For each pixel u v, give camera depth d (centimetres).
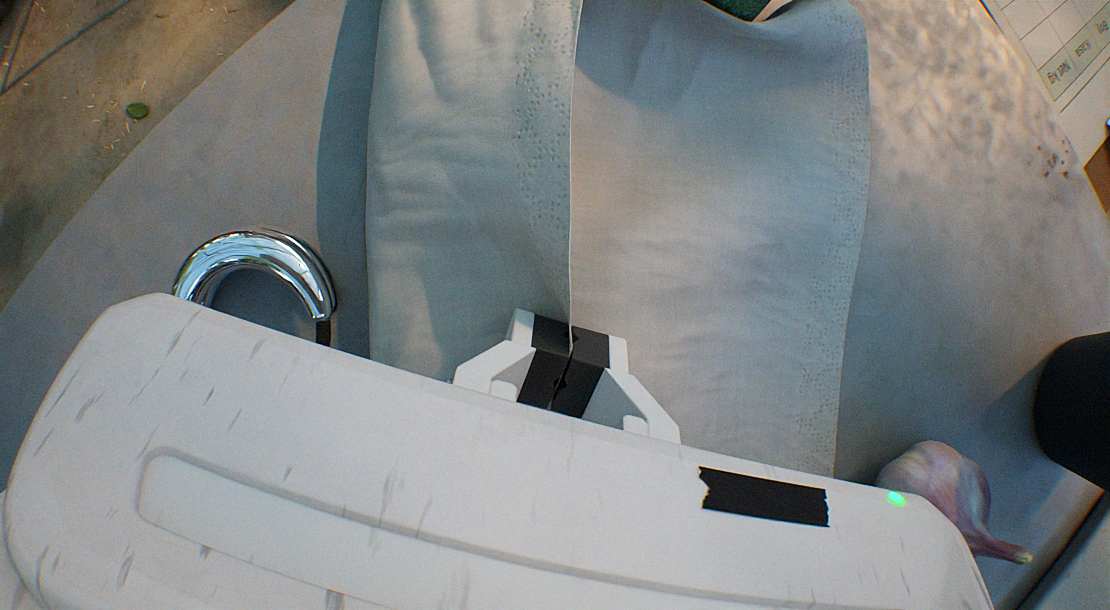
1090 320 23.9
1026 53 33.9
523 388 17.3
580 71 21.7
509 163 16.9
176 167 20.6
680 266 20.3
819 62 21.1
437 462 11.5
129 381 10.3
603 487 12.2
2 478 19.8
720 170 21.3
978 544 18.0
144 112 100.3
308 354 12.5
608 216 20.5
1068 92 34.3
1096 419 18.7
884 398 22.8
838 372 22.5
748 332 22.1
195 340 11.7
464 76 17.6
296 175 21.0
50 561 7.0
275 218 21.0
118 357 10.6
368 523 10.2
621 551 11.1
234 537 9.1
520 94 16.8
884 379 22.8
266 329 12.8
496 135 17.1
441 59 18.0
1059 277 23.7
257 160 20.9
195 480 9.6
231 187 20.8
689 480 13.0
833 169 21.8
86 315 20.3
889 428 22.8
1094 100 34.5
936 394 23.0
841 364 22.5
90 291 20.3
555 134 16.2
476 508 10.9
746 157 21.5
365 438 11.4
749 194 21.0
